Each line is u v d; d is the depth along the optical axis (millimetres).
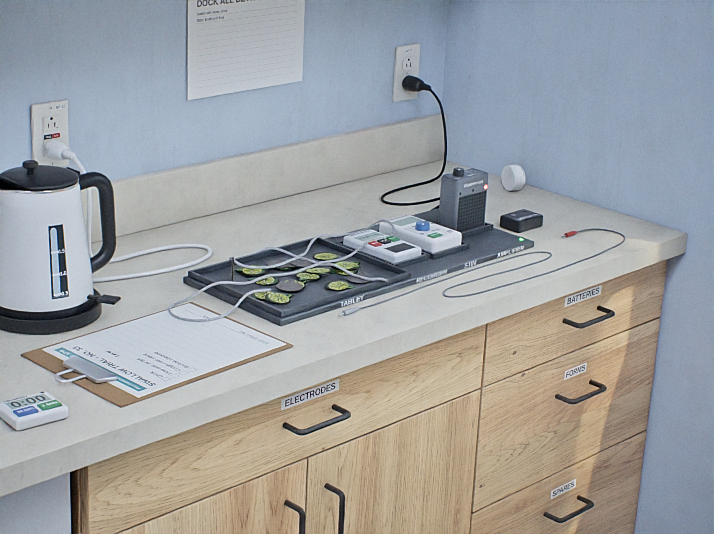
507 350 2562
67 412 1955
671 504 2973
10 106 2443
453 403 2494
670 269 2858
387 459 2410
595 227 2817
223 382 2088
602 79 2880
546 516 2781
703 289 2813
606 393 2825
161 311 2317
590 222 2845
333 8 2893
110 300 2249
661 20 2757
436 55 3139
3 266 2211
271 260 2516
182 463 2088
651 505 3010
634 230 2810
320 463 2296
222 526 2180
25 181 2189
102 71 2552
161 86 2650
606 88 2877
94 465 1975
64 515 1972
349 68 2968
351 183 3018
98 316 2285
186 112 2706
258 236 2684
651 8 2767
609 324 2767
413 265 2539
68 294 2228
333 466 2320
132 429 1957
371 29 2982
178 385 2064
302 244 2602
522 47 3004
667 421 2938
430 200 2918
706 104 2725
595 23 2864
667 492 2974
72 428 1934
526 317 2574
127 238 2642
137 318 2286
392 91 3074
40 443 1890
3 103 2432
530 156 3048
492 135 3109
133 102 2616
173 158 2714
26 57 2439
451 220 2677
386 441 2396
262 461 2203
